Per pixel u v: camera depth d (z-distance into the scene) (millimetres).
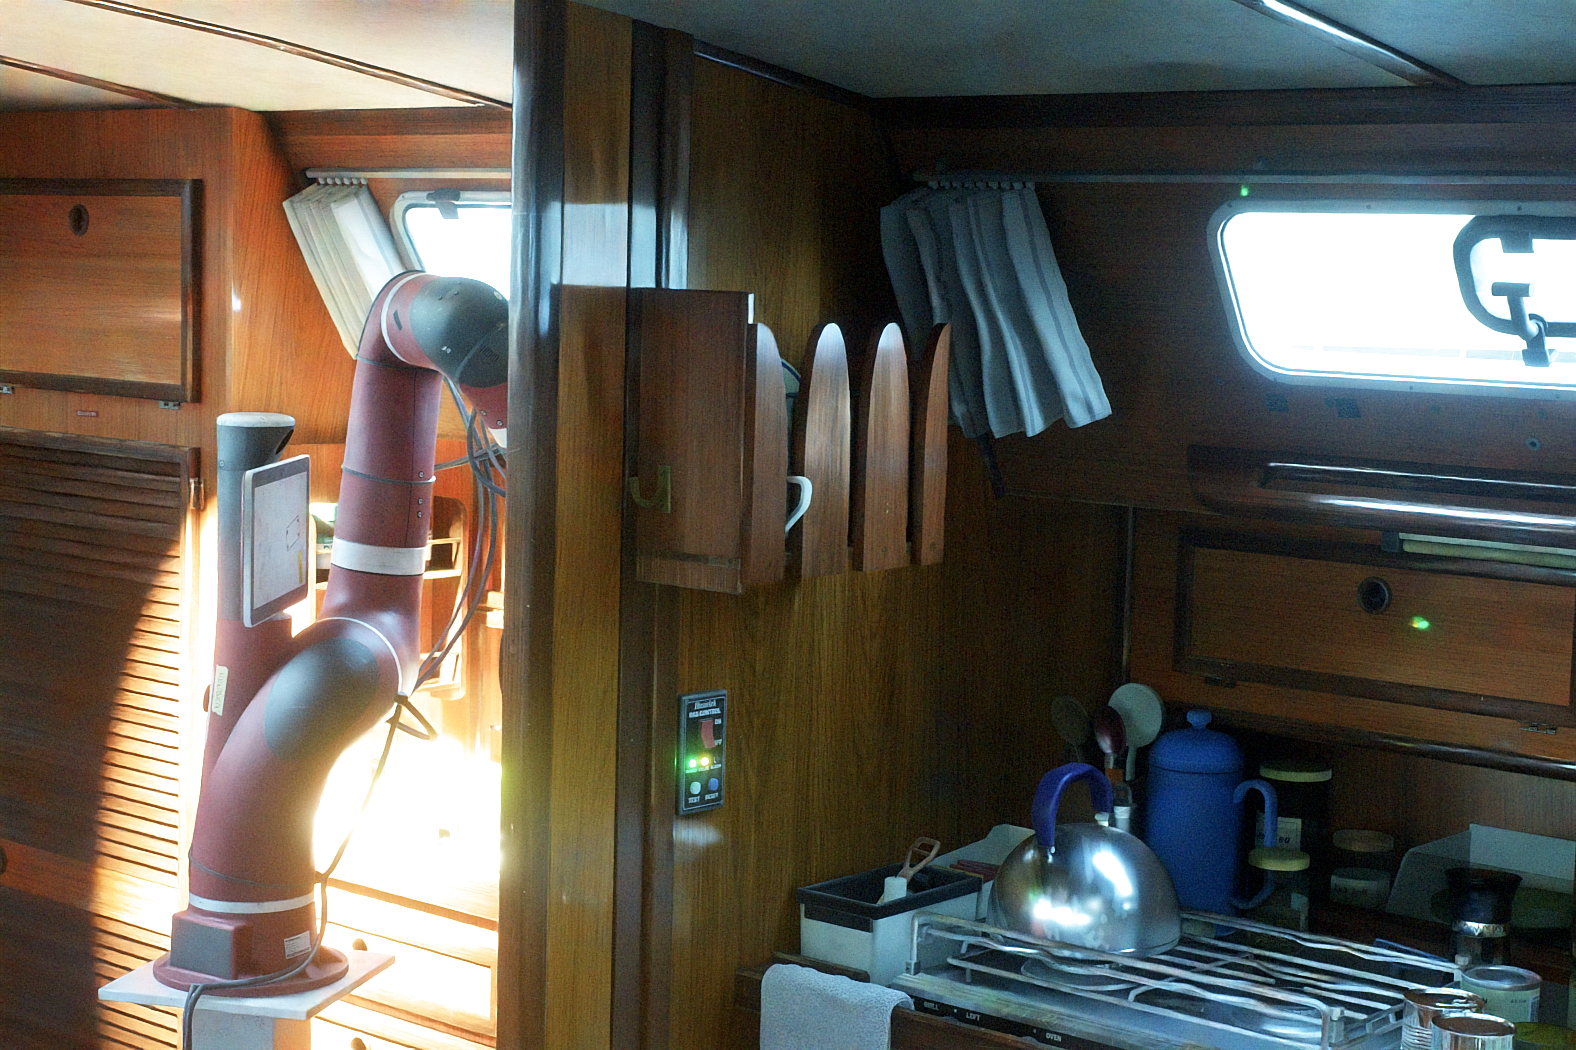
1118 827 2899
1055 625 3250
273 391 3619
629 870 2696
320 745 2830
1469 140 2480
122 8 2814
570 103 2538
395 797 3424
